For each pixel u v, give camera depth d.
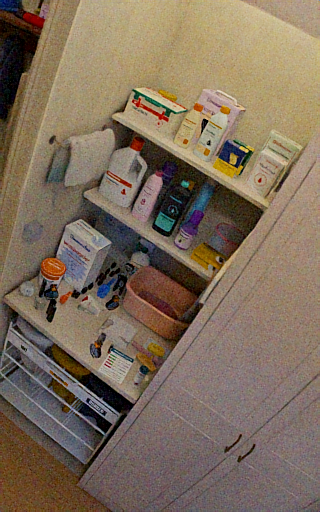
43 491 1.976
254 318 1.190
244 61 1.566
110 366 1.675
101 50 1.300
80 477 2.114
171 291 2.084
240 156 1.487
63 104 1.319
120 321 1.882
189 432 1.499
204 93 1.579
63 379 1.816
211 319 1.262
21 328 1.878
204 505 1.638
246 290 1.168
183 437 1.525
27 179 1.412
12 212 1.493
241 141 1.562
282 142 1.521
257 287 1.145
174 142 1.588
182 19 1.608
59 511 1.925
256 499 1.479
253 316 1.189
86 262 1.848
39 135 1.314
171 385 1.447
